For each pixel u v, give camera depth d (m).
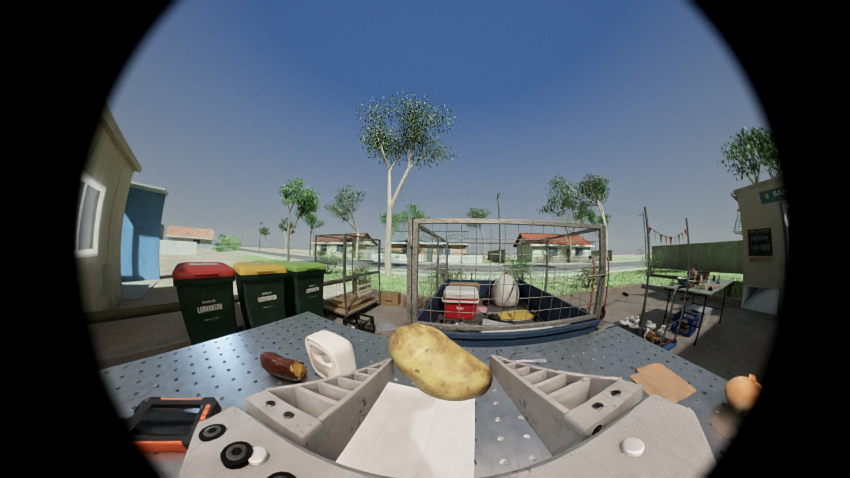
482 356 0.449
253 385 0.134
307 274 1.624
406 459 0.108
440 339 0.126
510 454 0.100
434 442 0.147
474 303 1.609
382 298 3.565
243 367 0.159
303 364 0.267
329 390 0.054
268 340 0.321
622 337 0.286
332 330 0.550
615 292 2.751
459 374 0.101
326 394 0.053
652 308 1.193
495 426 0.171
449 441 0.148
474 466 0.091
